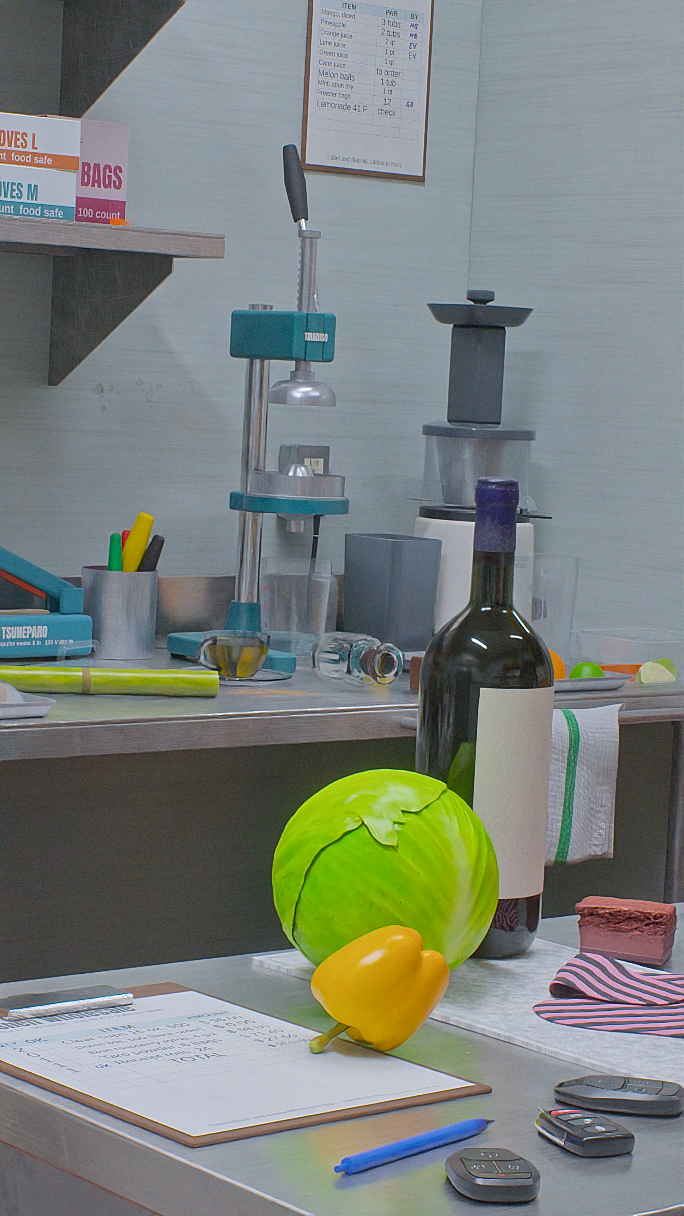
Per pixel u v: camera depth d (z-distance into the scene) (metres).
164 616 3.731
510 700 1.987
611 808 3.439
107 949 3.773
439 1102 1.631
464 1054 1.749
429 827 1.848
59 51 3.584
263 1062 1.689
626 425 3.812
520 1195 1.436
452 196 4.032
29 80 3.559
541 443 3.946
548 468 3.935
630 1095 1.624
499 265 4.010
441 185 4.016
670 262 3.742
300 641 3.664
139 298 3.455
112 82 3.496
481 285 4.041
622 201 3.812
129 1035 1.740
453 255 4.044
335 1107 1.595
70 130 3.273
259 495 3.526
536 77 3.943
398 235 3.974
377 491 3.997
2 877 3.653
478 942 1.885
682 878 3.635
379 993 1.699
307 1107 1.592
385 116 3.931
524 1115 1.612
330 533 3.949
